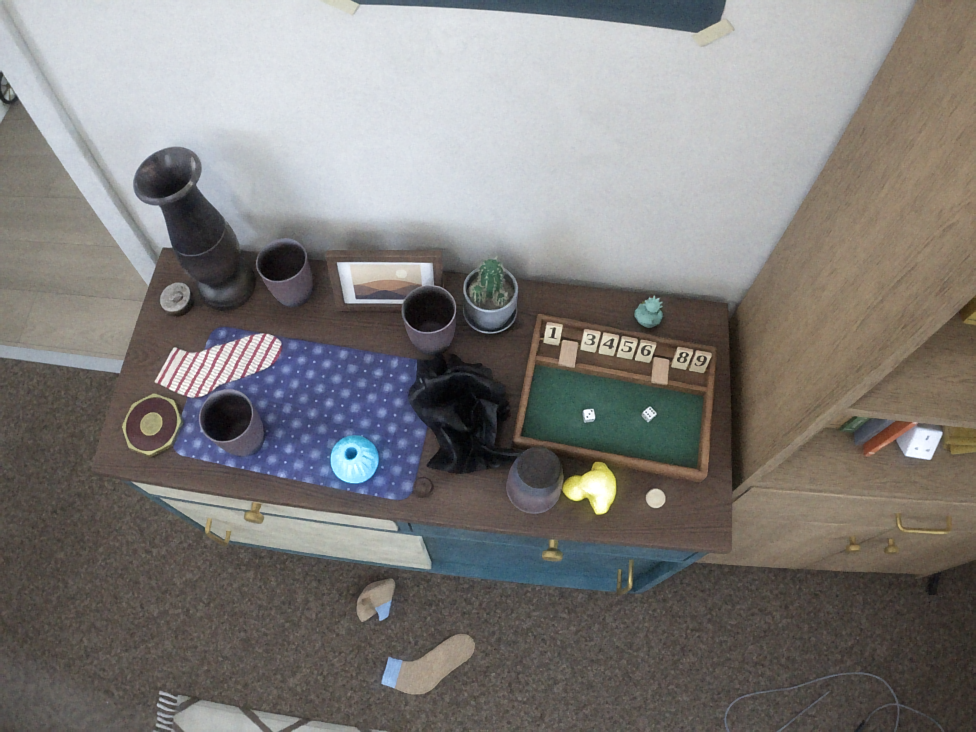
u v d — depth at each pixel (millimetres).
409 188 1058
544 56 803
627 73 811
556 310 1190
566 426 1098
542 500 996
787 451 940
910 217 642
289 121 944
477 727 1598
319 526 1270
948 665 1645
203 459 1071
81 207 2189
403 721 1600
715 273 1169
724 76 792
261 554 1755
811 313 885
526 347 1161
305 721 1586
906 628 1690
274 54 833
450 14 760
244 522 1345
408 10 759
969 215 537
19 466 1823
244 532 1457
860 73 749
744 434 1107
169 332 1161
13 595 1673
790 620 1706
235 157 1024
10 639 1624
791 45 733
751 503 1186
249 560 1747
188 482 1057
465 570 1588
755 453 1045
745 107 831
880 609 1713
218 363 1131
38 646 1623
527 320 1181
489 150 964
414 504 1053
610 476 1004
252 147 1000
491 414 1032
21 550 1725
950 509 1133
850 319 768
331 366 1139
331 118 933
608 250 1148
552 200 1049
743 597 1731
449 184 1040
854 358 749
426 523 1051
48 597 1679
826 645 1678
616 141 919
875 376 712
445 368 1136
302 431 1094
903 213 657
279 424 1097
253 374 1131
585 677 1650
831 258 834
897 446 1117
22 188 2228
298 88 885
